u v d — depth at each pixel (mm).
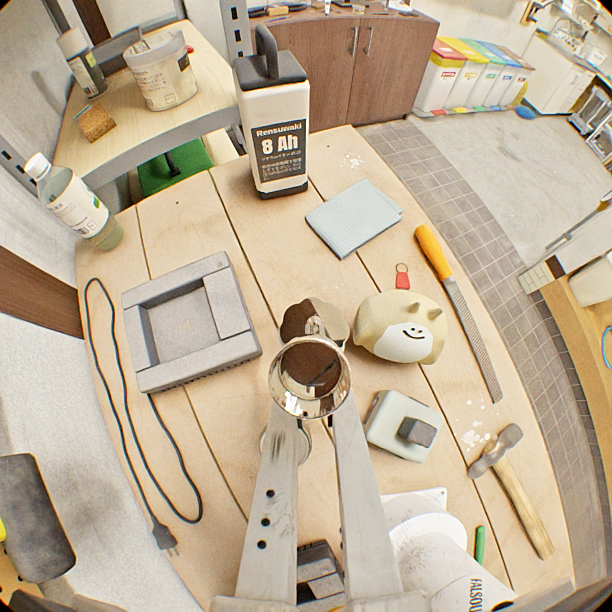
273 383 82
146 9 684
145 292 331
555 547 245
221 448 323
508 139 1735
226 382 350
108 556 187
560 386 1141
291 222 421
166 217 426
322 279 393
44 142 357
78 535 171
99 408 338
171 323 350
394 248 409
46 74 349
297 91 252
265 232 415
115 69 475
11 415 174
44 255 324
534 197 1539
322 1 940
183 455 318
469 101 1661
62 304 337
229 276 338
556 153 1756
